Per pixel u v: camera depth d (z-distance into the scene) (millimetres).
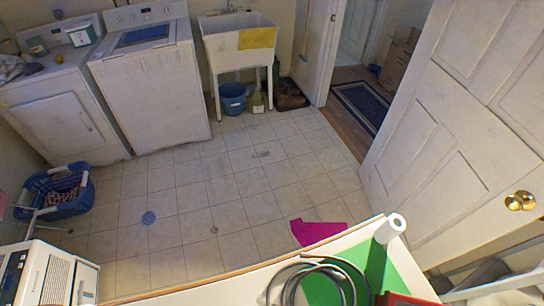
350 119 2142
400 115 1114
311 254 441
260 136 1960
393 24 2476
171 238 1299
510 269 682
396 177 1169
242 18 1876
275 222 1406
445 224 795
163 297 376
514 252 639
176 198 1509
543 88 429
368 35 2963
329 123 2093
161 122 1604
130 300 365
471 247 648
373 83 2656
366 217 1416
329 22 1630
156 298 373
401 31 2181
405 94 1057
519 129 504
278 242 1309
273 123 2081
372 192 1442
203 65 2211
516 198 466
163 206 1458
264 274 420
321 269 423
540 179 440
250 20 1912
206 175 1660
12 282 588
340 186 1601
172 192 1542
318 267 412
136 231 1311
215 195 1541
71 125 1276
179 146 1863
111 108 1369
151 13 1534
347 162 1761
